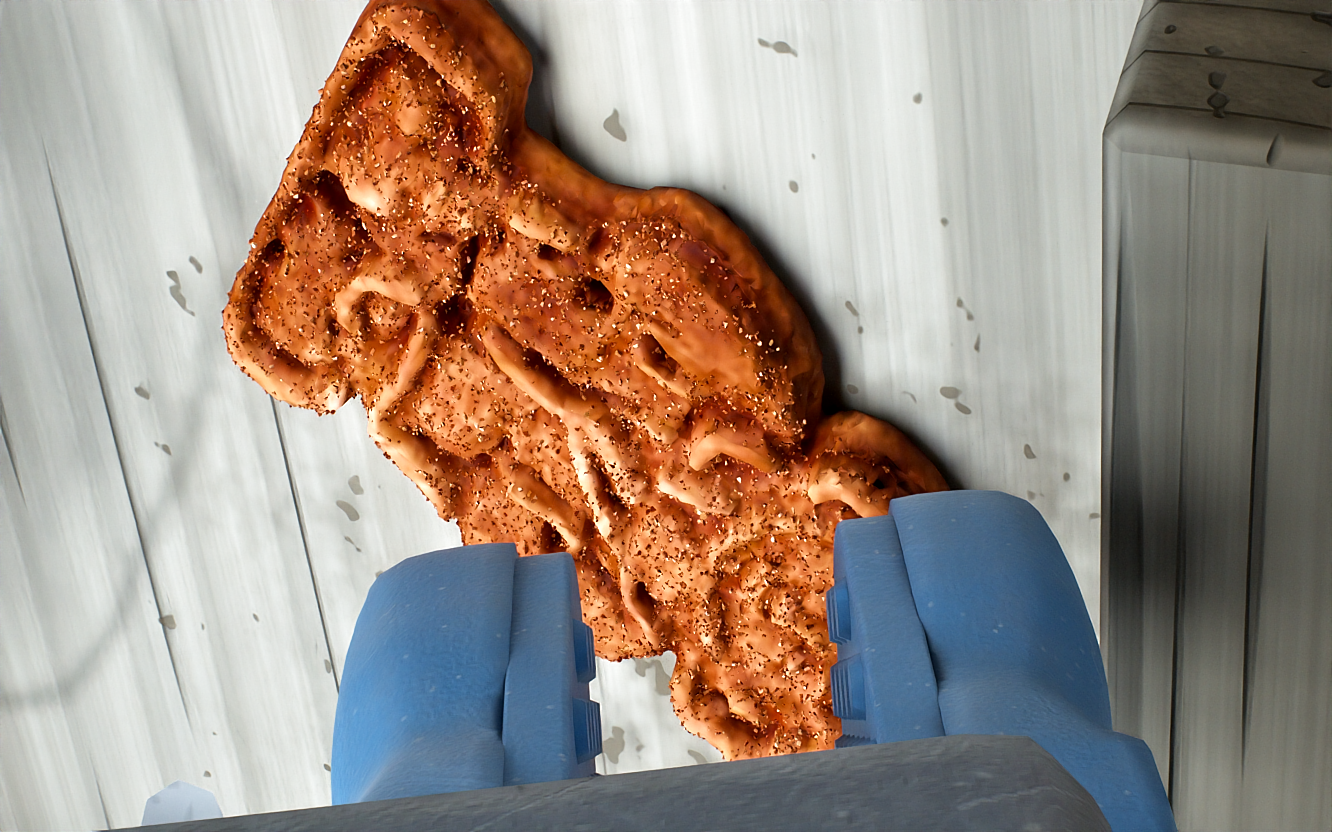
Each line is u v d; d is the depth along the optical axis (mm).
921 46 179
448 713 139
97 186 210
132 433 222
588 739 141
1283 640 166
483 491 204
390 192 191
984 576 144
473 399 199
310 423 215
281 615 227
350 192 192
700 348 188
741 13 182
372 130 190
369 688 144
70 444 225
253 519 222
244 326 203
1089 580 196
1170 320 157
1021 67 177
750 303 188
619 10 186
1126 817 122
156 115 204
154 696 237
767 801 60
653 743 219
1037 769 61
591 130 191
